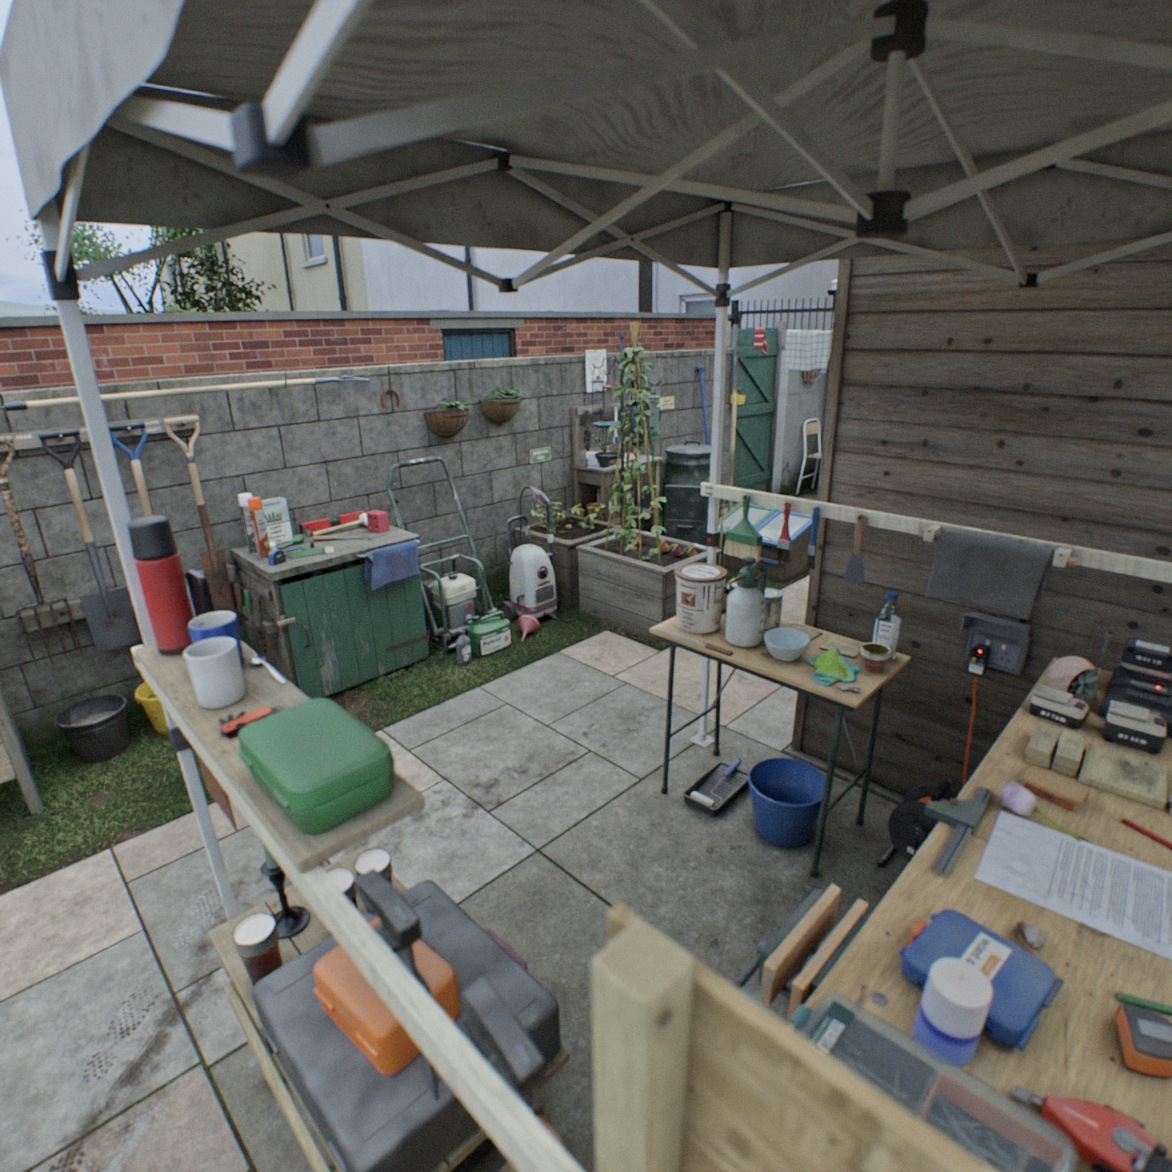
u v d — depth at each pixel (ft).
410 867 7.668
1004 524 6.934
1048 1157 2.145
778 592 8.016
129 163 3.741
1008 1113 2.289
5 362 13.479
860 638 8.479
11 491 8.932
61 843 8.025
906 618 7.975
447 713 10.855
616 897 7.200
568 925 6.863
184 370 15.918
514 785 9.075
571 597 14.747
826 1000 3.034
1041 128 5.060
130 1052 5.571
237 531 11.245
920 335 7.033
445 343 20.992
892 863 7.536
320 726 2.914
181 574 4.094
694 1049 1.377
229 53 3.609
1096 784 4.379
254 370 17.051
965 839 3.939
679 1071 1.375
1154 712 4.944
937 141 5.574
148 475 10.097
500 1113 1.692
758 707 10.825
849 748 9.028
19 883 7.408
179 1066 5.467
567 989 6.165
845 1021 2.649
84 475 9.513
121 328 14.800
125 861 7.758
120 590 9.871
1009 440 6.694
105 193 3.698
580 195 6.097
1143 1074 2.622
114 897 7.236
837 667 6.861
